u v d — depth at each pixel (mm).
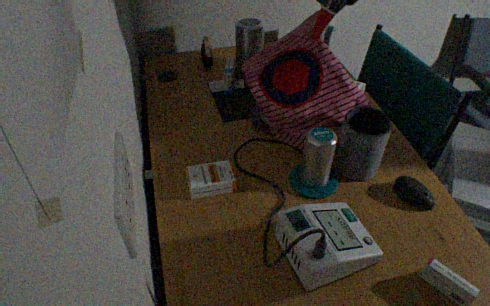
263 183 828
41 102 214
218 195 800
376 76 1258
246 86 1064
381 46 1214
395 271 664
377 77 1254
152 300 587
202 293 631
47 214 197
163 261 676
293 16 1315
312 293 633
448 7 1435
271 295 631
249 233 728
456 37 1552
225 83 1056
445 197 800
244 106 1037
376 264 676
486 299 611
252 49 1097
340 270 613
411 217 759
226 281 650
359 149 774
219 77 1154
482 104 1554
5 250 140
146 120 1245
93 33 429
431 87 1029
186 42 1284
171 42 1269
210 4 1213
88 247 273
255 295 630
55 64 253
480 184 1007
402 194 785
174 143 922
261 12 1277
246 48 1095
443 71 1670
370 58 1277
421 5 1401
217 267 670
